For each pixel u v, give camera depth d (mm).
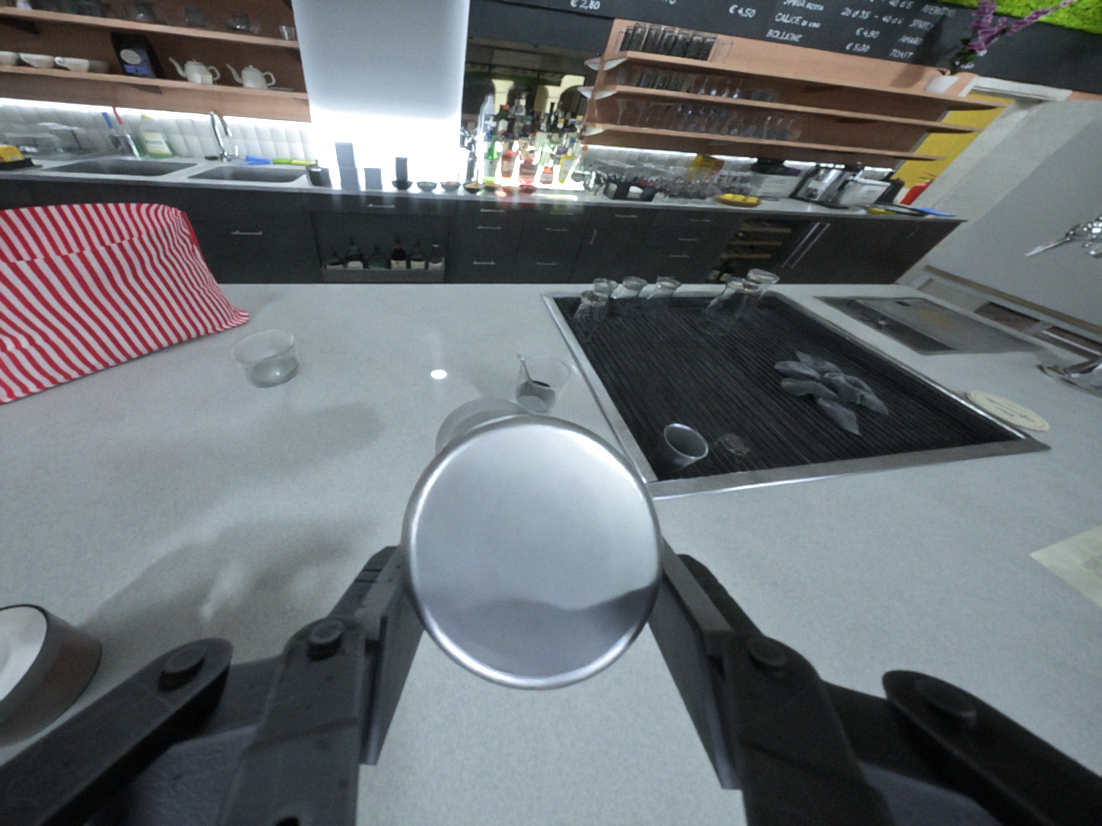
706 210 2023
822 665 321
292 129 1972
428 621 66
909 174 3984
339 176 1618
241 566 348
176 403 511
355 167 1602
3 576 326
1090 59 2374
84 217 549
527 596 69
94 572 334
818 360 813
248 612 319
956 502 481
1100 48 2333
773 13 1928
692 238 2171
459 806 241
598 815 243
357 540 377
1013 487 511
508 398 577
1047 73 2396
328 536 378
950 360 798
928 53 2192
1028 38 2220
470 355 665
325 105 1537
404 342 682
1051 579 404
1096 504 498
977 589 388
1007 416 638
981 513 470
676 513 433
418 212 1792
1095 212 1377
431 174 1804
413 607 68
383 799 241
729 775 52
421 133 1668
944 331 922
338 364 612
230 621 312
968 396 681
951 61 2140
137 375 550
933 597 378
